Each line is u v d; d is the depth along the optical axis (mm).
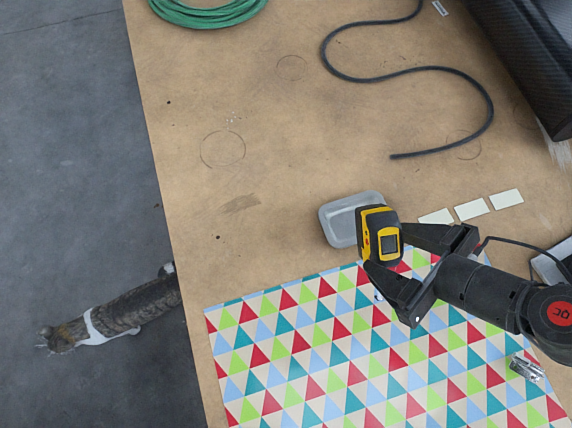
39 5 2226
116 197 1780
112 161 1849
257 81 892
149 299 1355
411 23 964
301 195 786
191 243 746
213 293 711
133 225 1731
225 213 770
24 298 1606
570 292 374
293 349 676
